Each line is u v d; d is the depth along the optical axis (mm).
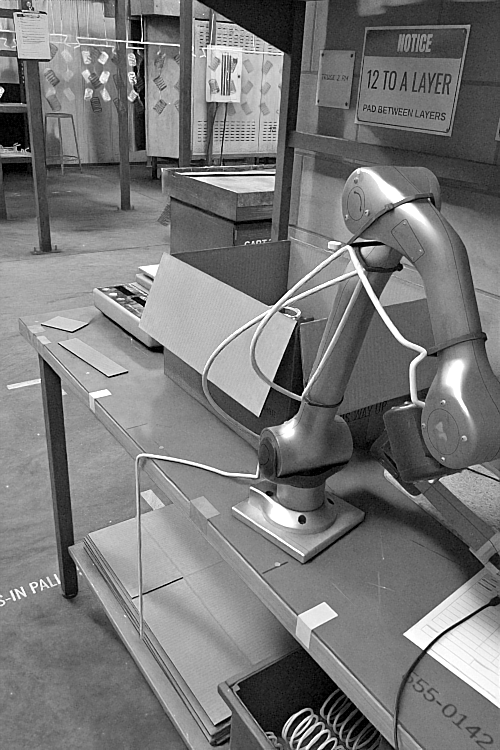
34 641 1721
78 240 5561
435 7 1323
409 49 1395
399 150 1403
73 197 7280
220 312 1017
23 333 1506
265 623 1509
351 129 1589
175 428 1093
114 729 1506
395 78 1442
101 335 1446
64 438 1643
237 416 1073
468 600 766
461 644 705
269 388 906
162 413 1138
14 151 8122
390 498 944
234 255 1264
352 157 1524
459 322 532
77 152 8718
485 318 1379
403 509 922
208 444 1053
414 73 1397
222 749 1279
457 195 1373
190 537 1774
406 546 849
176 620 1502
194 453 1026
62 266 4841
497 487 977
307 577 787
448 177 1312
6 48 8245
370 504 928
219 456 1022
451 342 532
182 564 1673
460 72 1304
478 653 695
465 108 1314
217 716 1286
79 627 1772
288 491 840
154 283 1180
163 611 1524
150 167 9701
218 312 1021
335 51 1576
